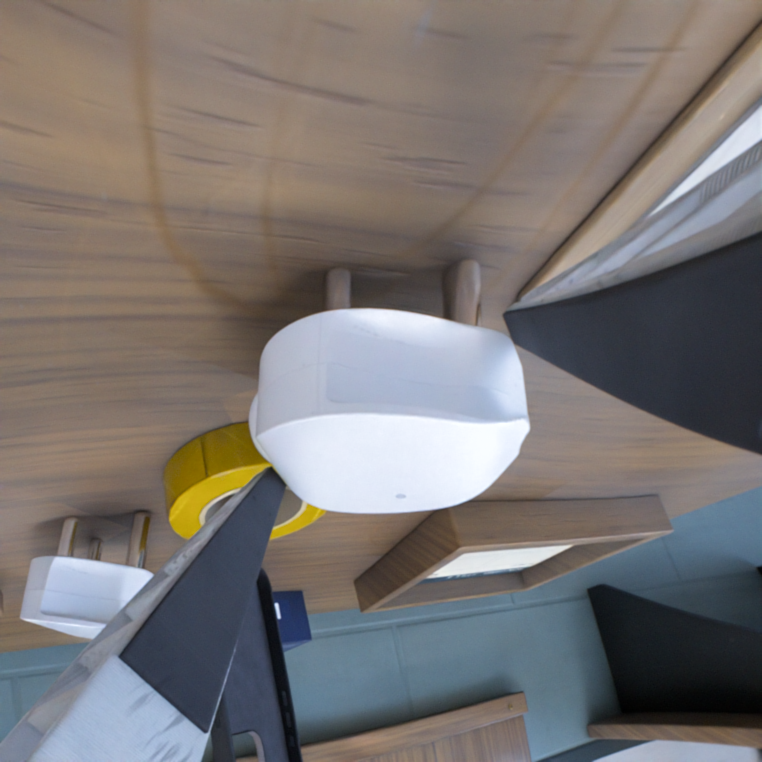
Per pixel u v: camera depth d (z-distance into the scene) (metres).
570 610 0.600
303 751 0.445
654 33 0.066
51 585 0.170
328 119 0.063
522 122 0.069
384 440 0.077
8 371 0.099
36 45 0.054
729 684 0.458
